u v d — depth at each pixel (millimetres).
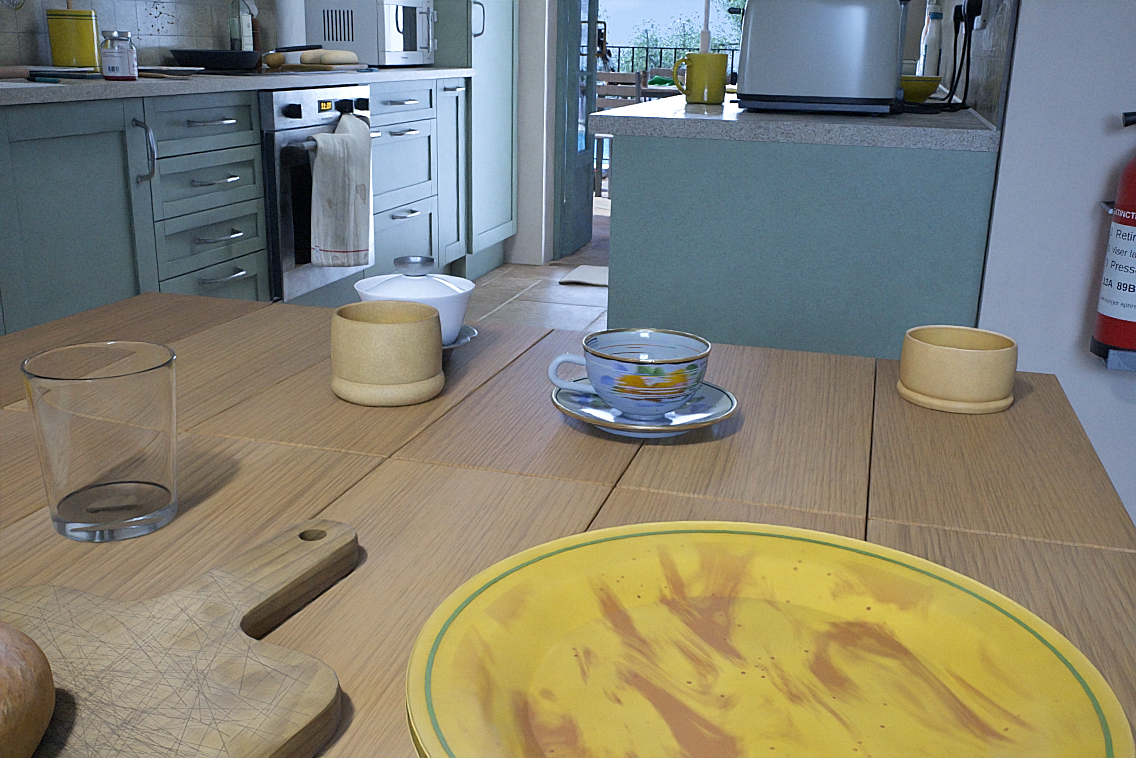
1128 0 1484
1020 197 1588
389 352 796
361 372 801
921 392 846
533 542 595
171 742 390
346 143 3251
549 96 5103
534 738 403
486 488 665
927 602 486
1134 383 1615
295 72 3244
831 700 431
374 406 811
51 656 442
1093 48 1511
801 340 1761
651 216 1771
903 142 1638
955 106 2152
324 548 541
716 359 967
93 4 3169
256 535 595
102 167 2448
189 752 385
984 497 671
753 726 414
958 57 2727
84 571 551
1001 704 423
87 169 2403
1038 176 1574
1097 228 1572
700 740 405
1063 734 392
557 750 397
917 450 750
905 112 1996
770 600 508
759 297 1760
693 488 673
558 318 4258
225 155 2887
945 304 1686
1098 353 1522
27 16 2934
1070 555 594
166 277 2697
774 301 1755
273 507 631
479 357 952
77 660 440
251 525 607
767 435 772
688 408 807
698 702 428
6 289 2201
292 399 823
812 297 1737
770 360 968
